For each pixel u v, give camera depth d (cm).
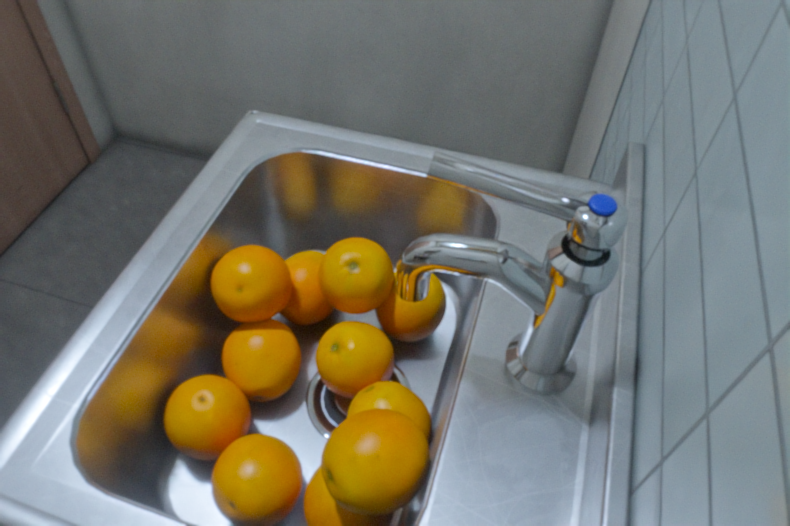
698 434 22.6
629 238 40.2
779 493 15.8
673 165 36.7
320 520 39.1
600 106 94.3
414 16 131.4
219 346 51.8
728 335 22.1
